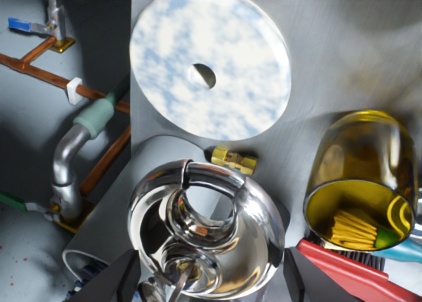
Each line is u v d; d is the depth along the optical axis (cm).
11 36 73.5
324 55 26.1
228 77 27.5
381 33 23.2
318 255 36.9
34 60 69.0
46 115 59.9
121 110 59.0
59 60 69.9
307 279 12.6
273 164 35.7
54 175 40.0
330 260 36.7
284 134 32.6
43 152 54.9
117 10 85.1
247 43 24.9
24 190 50.0
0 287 40.4
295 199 37.8
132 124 39.8
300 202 37.8
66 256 32.6
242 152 36.2
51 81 61.0
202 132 32.5
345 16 23.5
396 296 34.9
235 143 35.7
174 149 37.0
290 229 41.5
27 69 61.7
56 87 64.7
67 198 42.1
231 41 25.3
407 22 21.9
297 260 14.1
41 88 64.0
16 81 64.4
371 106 27.3
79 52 72.3
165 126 38.0
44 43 66.9
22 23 65.3
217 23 24.7
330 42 25.3
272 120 28.7
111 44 75.5
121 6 86.6
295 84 28.8
